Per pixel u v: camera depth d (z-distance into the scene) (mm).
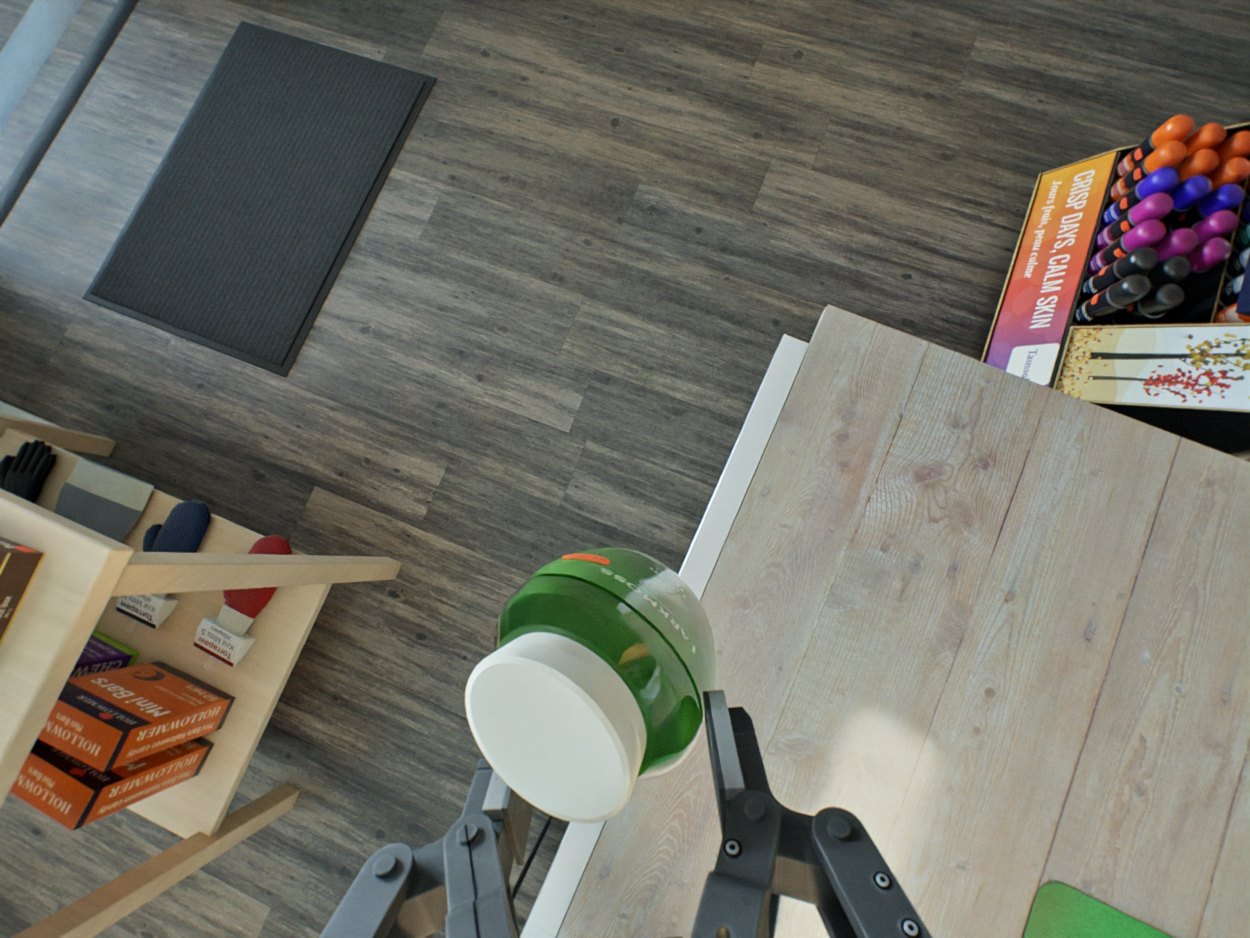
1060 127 1457
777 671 542
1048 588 539
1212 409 934
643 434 1388
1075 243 1181
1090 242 1159
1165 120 1440
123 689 986
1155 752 508
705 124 1530
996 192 1437
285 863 1268
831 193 1468
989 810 509
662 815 527
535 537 1361
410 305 1495
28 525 637
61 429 1353
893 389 584
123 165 1639
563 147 1548
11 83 1716
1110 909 486
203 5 1725
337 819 1277
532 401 1423
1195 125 1432
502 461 1401
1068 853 499
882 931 105
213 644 1093
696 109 1541
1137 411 1022
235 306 1521
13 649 613
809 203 1467
